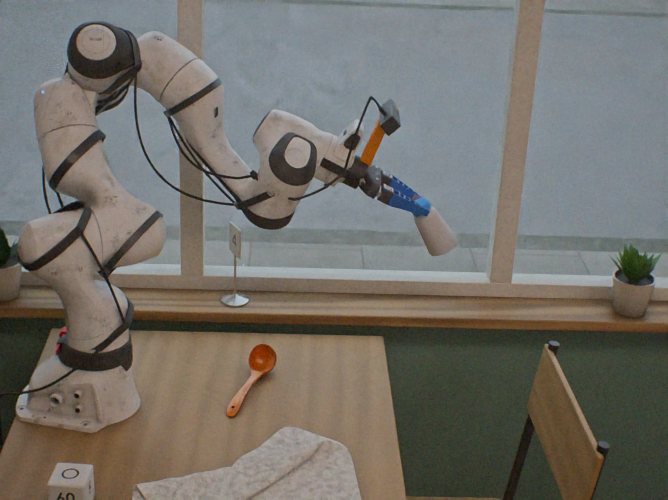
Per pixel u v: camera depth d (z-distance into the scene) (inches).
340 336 93.75
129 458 76.87
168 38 81.07
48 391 79.89
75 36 77.23
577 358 99.46
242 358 89.74
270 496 73.51
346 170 81.77
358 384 86.97
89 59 76.89
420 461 103.34
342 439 80.11
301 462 76.38
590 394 101.04
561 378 83.16
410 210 83.32
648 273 94.82
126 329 78.73
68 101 77.92
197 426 80.75
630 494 105.71
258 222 82.16
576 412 79.12
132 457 76.99
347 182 83.27
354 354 91.14
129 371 81.19
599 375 100.26
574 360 99.53
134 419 81.19
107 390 79.57
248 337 92.88
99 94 80.30
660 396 101.39
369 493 74.56
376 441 80.07
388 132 80.20
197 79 79.69
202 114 80.25
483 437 102.51
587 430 76.97
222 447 78.54
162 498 72.44
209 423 81.17
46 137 77.36
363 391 86.08
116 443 78.39
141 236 76.75
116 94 81.25
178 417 81.69
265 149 80.29
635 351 99.38
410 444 102.54
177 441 78.95
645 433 102.96
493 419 101.75
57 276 75.23
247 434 80.13
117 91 80.92
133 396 81.87
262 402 84.02
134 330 93.09
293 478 75.39
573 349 99.07
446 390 100.33
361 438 80.33
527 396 100.89
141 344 91.02
